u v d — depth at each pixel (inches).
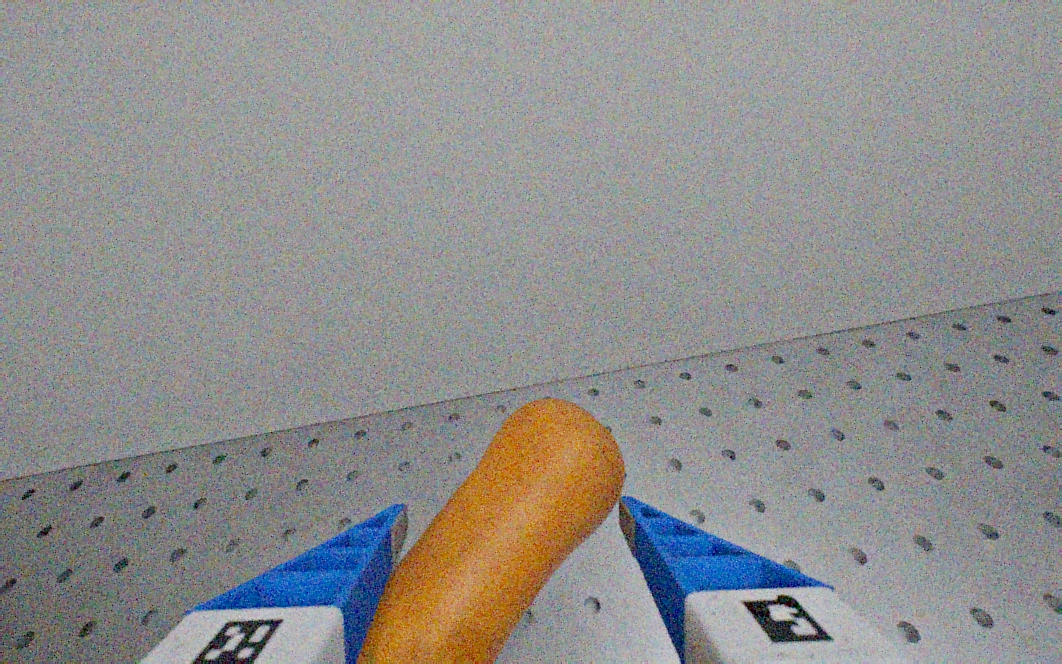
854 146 14.40
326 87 11.49
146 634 14.21
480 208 14.17
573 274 16.28
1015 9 12.35
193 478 18.47
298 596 4.90
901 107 13.75
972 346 18.62
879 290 18.78
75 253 13.47
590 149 13.39
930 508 14.15
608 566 14.04
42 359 15.78
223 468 18.66
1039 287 19.92
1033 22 12.63
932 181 15.62
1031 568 12.65
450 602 5.72
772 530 14.24
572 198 14.34
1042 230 17.75
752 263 16.99
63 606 15.19
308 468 18.14
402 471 18.04
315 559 5.42
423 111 12.14
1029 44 13.01
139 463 19.40
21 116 11.07
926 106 13.83
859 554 13.64
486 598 5.83
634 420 17.95
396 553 6.24
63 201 12.48
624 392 19.06
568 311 17.39
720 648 3.76
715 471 15.94
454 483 16.84
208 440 19.60
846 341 19.65
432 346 17.68
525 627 13.09
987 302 20.14
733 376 18.98
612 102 12.60
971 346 18.63
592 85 12.25
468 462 17.44
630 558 14.14
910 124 14.15
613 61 11.93
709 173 14.37
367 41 10.97
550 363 19.15
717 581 5.00
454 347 17.86
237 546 16.53
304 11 10.44
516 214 14.46
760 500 14.99
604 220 15.00
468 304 16.56
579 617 13.11
